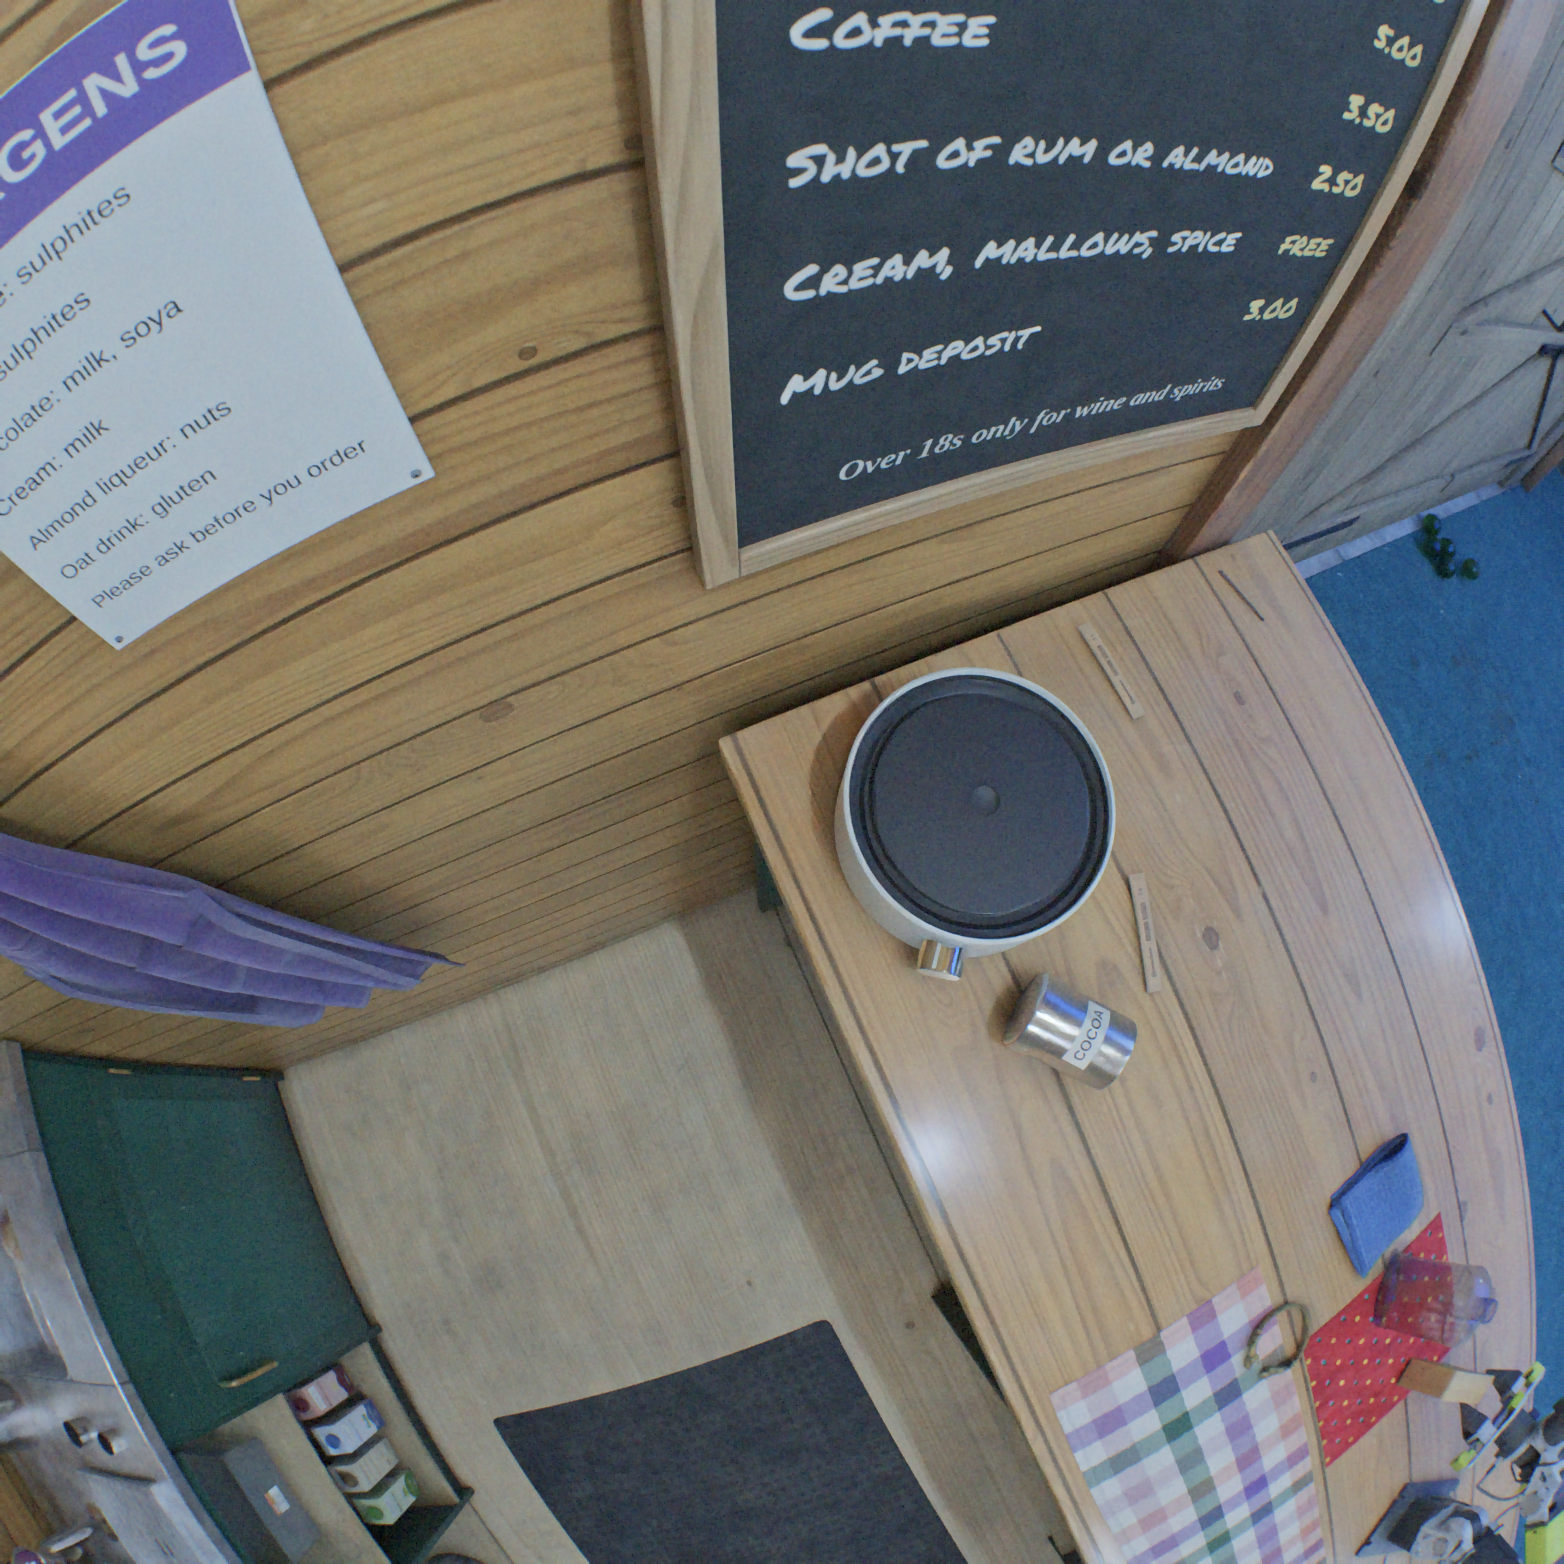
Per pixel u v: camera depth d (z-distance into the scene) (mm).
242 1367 821
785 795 728
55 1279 557
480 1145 1482
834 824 712
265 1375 864
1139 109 258
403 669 498
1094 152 284
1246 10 187
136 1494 431
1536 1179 1343
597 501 439
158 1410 573
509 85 194
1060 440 533
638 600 552
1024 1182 622
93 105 99
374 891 820
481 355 310
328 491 330
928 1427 1289
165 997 644
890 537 612
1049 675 769
